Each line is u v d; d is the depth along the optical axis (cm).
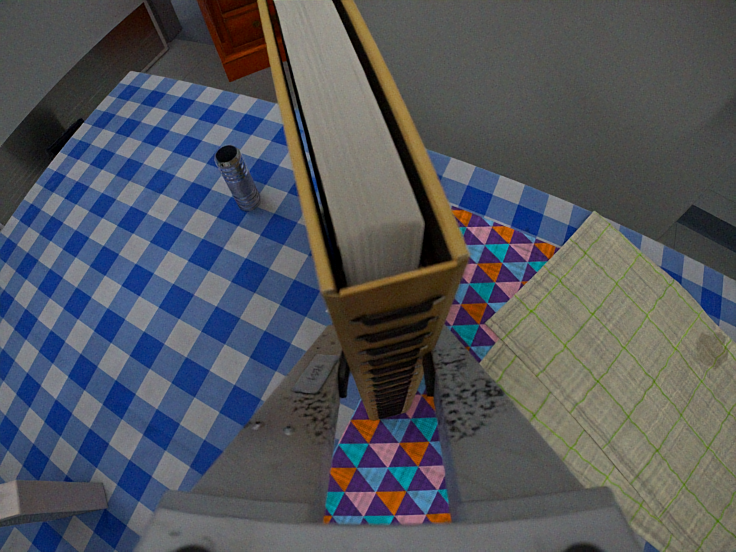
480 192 34.2
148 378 30.1
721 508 22.3
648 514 22.9
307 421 10.0
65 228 36.6
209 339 31.0
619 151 51.2
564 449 25.5
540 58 46.2
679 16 32.5
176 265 33.8
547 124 54.5
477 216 33.2
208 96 41.7
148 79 44.2
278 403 10.8
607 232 31.0
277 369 29.7
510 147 62.0
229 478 8.2
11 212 146.6
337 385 12.0
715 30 31.8
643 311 28.6
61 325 32.4
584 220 32.5
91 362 30.9
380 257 9.5
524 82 50.6
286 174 36.5
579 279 30.1
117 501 26.4
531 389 27.4
